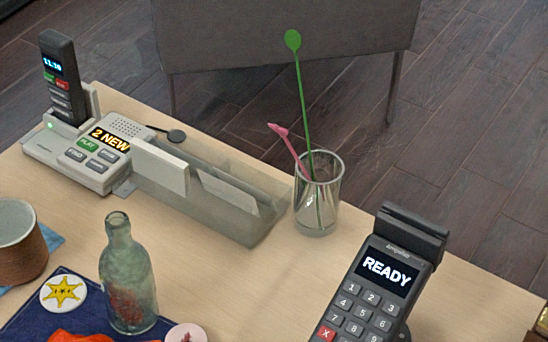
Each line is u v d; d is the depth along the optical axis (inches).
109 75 108.58
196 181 47.14
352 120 103.44
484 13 118.96
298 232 44.72
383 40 92.37
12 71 108.84
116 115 48.68
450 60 111.67
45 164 47.87
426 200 94.60
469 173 97.57
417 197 94.90
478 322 41.02
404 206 93.95
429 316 41.21
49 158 47.22
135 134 47.61
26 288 42.01
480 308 41.58
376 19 89.93
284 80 108.40
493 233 91.46
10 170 47.51
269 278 42.64
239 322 40.82
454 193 95.40
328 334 36.78
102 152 46.32
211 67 90.90
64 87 45.59
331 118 103.63
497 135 101.99
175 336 39.36
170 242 44.14
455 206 94.06
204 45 88.43
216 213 45.55
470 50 113.18
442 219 92.73
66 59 44.38
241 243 44.16
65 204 45.83
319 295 41.97
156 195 46.38
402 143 100.80
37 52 111.57
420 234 37.03
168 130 49.91
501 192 95.61
